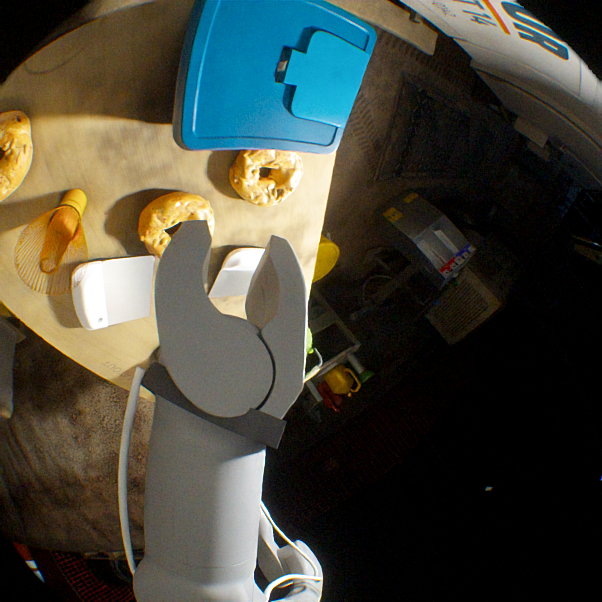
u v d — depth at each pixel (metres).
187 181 0.202
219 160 0.203
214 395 0.082
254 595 0.059
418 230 1.621
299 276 0.132
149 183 0.176
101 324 0.238
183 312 0.091
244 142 0.107
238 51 0.058
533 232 2.745
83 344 0.253
